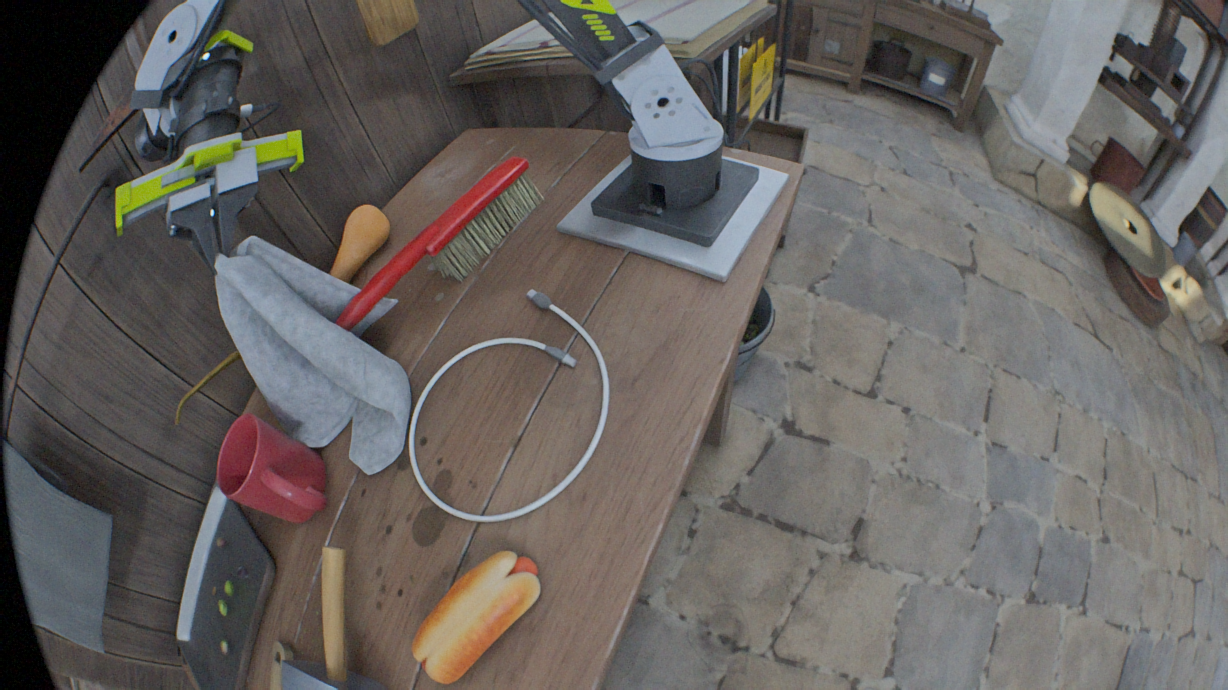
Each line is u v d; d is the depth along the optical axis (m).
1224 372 1.331
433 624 0.241
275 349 0.248
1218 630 0.721
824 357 1.335
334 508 0.312
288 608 0.270
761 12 0.548
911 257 1.522
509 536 0.305
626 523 0.309
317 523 0.305
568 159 0.494
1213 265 1.267
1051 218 1.729
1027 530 1.080
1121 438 1.186
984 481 1.158
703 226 0.393
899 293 1.442
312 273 0.267
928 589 1.040
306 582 0.282
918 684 0.933
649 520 0.309
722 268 0.389
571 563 0.297
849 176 1.740
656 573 1.088
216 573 0.271
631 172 0.435
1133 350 1.365
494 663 0.266
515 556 0.281
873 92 2.217
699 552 1.111
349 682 0.224
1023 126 1.541
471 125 0.584
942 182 1.765
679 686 0.969
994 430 1.220
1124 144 1.543
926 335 1.373
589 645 0.274
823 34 1.856
